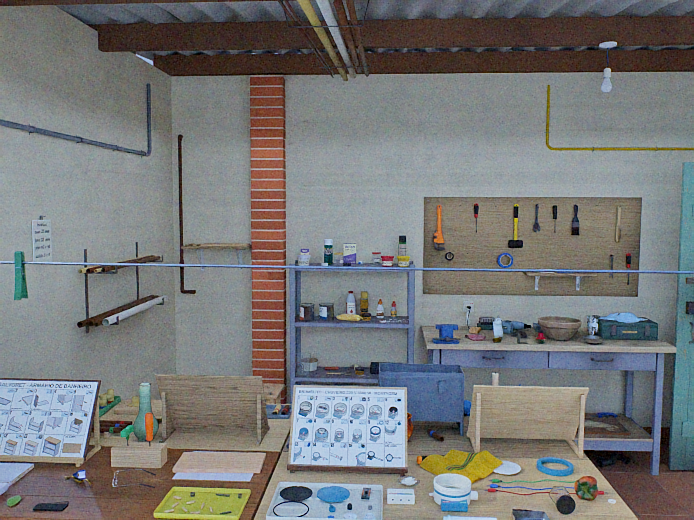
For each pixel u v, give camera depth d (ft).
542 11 10.875
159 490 7.170
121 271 12.908
